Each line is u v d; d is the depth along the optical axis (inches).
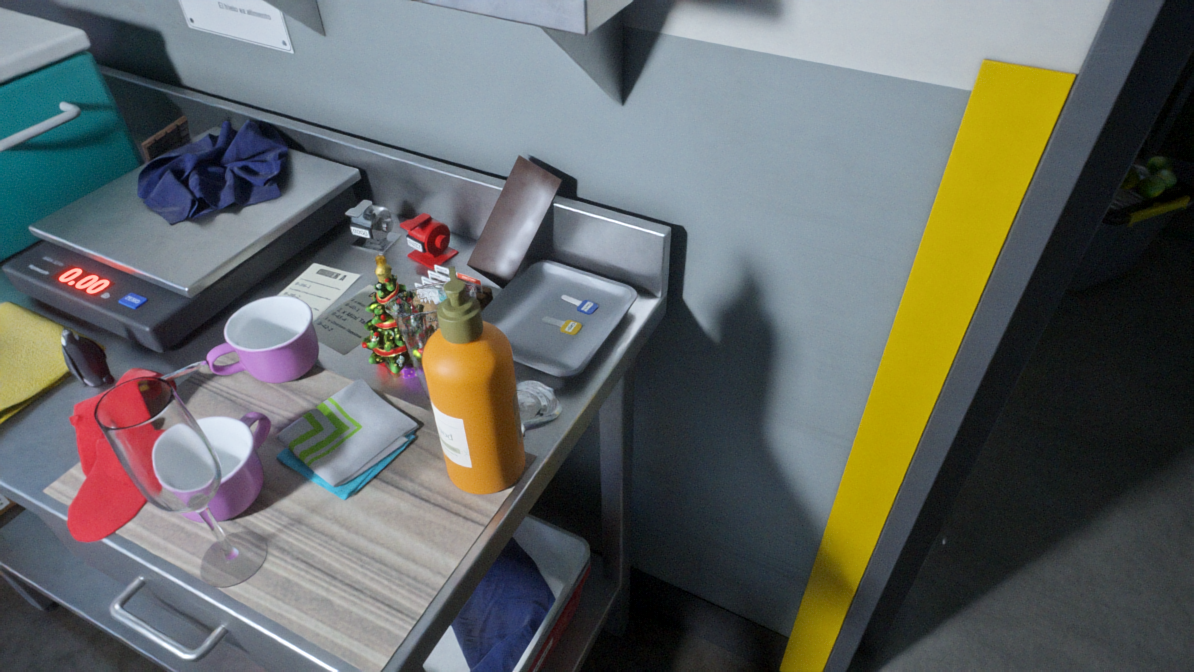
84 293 36.26
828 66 29.39
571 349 35.98
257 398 33.95
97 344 34.17
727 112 32.51
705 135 33.67
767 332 39.09
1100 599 65.08
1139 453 76.25
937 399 36.81
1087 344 87.55
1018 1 25.33
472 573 28.16
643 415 48.07
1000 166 28.64
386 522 29.26
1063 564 67.43
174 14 44.88
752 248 36.27
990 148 28.40
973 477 74.17
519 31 34.77
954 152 29.08
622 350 36.14
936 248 31.83
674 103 33.40
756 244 36.02
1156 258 99.02
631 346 36.75
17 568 57.40
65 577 56.82
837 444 41.79
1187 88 93.97
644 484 52.80
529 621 50.71
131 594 32.01
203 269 36.17
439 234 40.30
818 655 55.84
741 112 32.21
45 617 64.45
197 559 28.18
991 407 40.77
